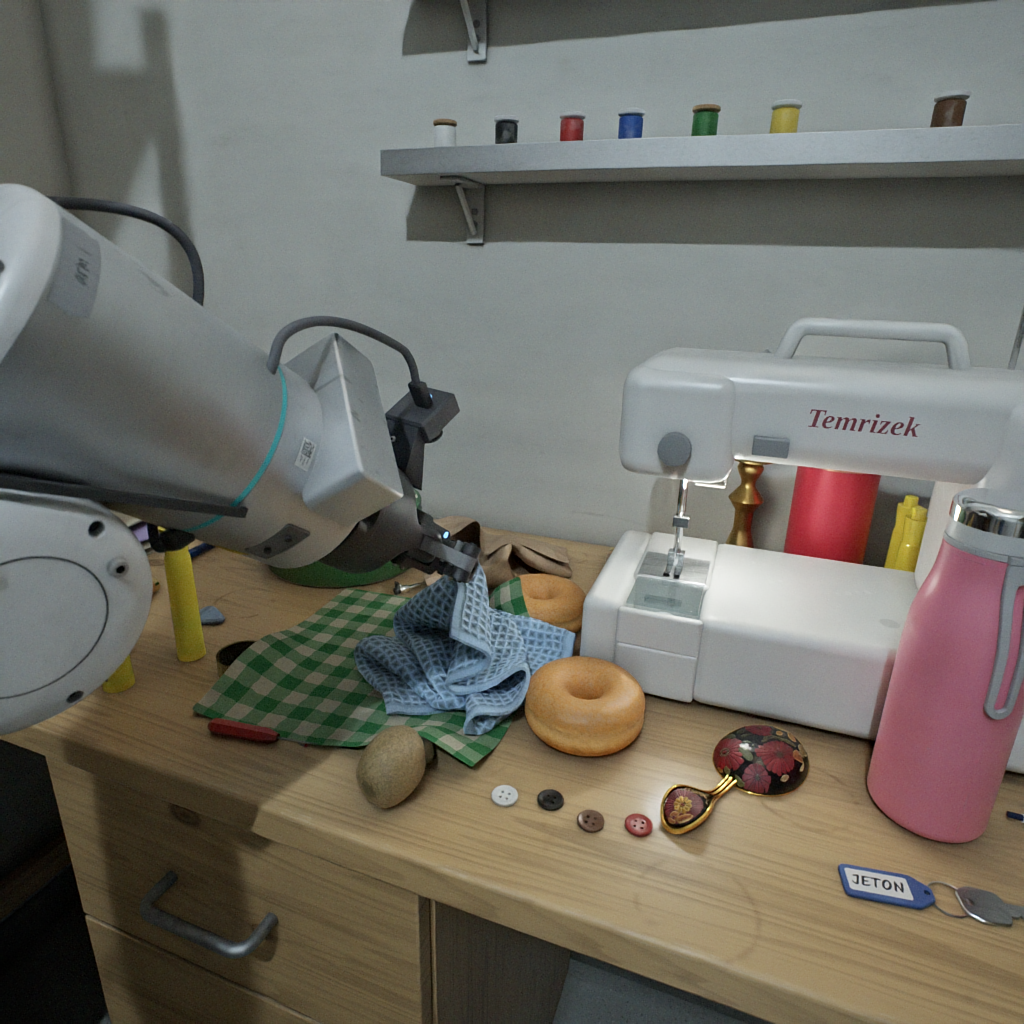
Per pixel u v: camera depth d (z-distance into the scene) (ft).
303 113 2.794
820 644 1.603
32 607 0.783
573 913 1.194
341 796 1.444
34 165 3.163
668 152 2.088
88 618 0.842
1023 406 1.425
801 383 1.572
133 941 1.911
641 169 2.156
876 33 2.062
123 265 0.790
